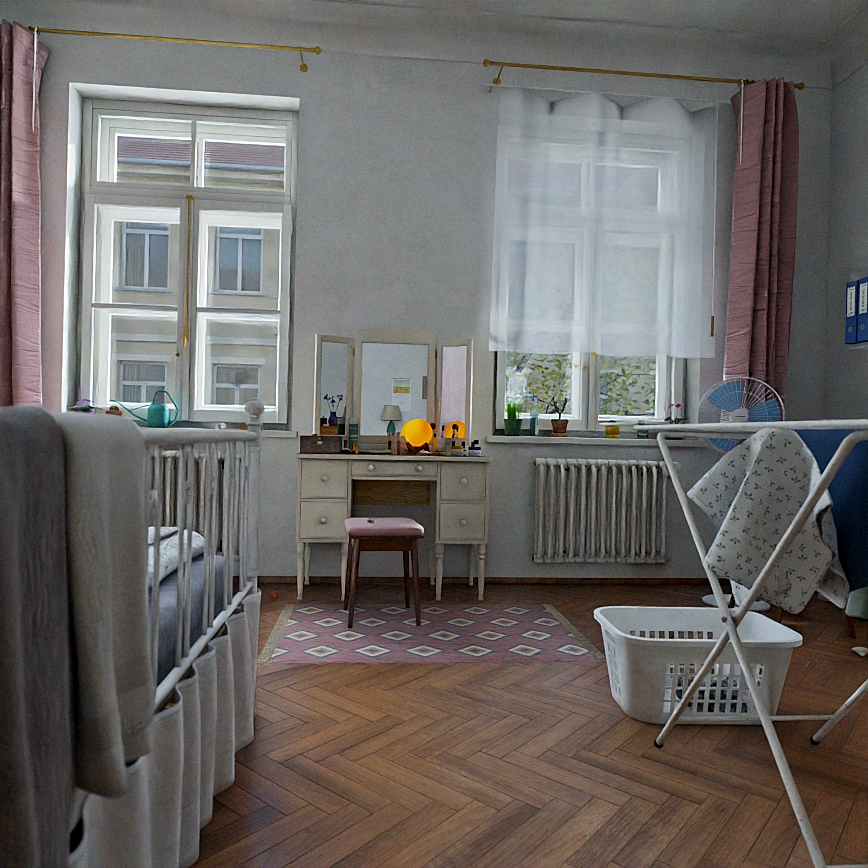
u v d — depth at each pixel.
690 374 4.117
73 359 3.811
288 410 3.946
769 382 3.719
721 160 4.015
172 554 1.657
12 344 3.362
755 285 3.753
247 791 1.586
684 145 3.950
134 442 0.890
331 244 3.809
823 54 3.980
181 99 3.842
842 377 3.927
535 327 3.905
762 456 1.492
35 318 3.462
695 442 3.954
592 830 1.461
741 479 1.566
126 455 0.864
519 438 3.861
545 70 3.919
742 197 3.777
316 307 3.802
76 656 0.792
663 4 3.594
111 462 0.823
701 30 3.803
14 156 3.370
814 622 3.206
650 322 3.854
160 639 1.283
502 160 3.800
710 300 3.928
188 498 1.286
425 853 1.367
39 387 3.480
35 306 3.462
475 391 3.883
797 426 1.214
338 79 3.812
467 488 3.435
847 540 1.443
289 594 3.514
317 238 3.802
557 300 3.898
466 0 3.600
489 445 3.891
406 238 3.847
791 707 2.168
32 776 0.631
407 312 3.848
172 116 3.892
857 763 1.798
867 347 3.446
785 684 2.373
